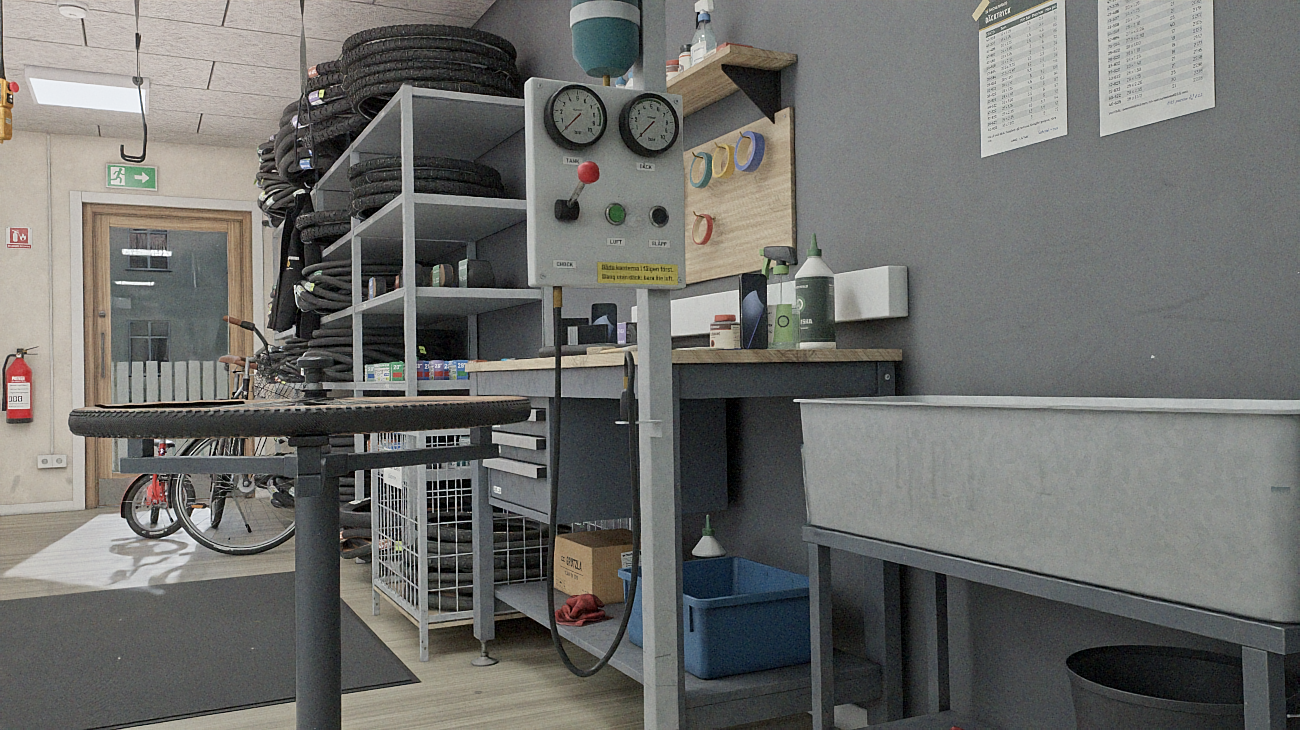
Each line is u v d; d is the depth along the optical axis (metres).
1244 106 1.578
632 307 3.393
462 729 2.524
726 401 2.962
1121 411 1.328
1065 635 1.888
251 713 2.685
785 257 2.166
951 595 2.149
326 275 5.049
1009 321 1.998
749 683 2.113
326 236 5.492
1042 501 1.453
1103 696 1.387
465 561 3.309
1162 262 1.703
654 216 1.514
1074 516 1.405
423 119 4.301
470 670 3.031
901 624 2.291
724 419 2.844
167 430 1.350
